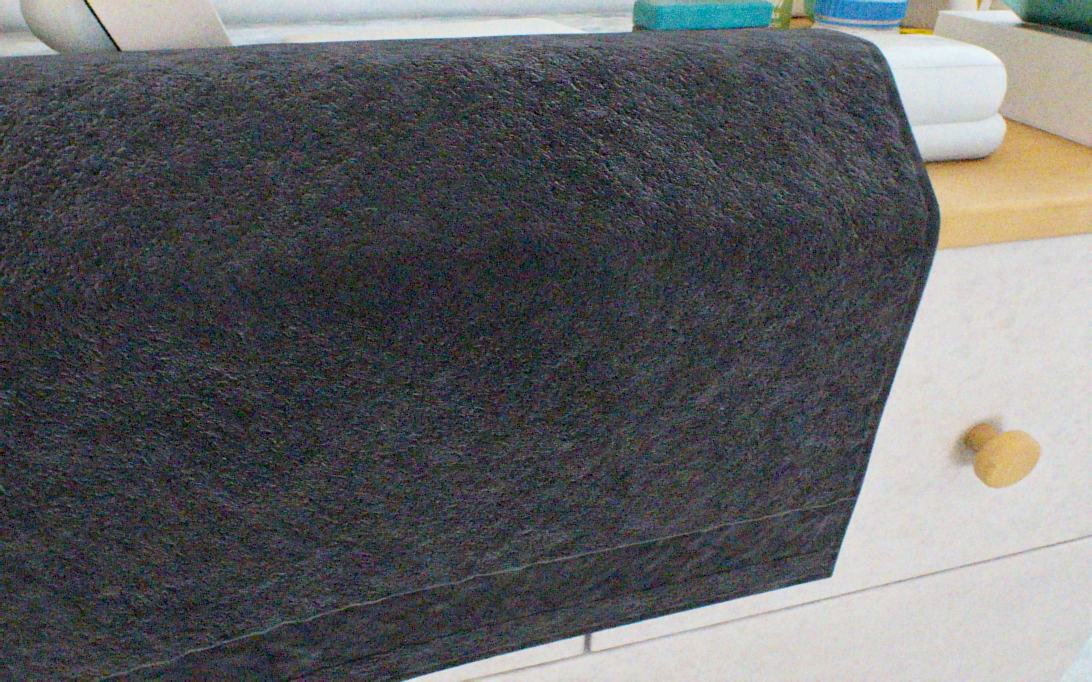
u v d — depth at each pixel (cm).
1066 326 40.0
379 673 37.6
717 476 36.3
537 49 30.3
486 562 35.5
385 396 28.7
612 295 28.9
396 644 36.8
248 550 30.8
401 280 26.5
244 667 33.9
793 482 38.1
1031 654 63.1
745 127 30.7
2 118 24.9
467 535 34.1
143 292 24.4
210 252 25.2
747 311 31.0
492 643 39.0
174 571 30.1
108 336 24.7
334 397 28.1
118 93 25.9
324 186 26.6
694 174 29.6
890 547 47.6
